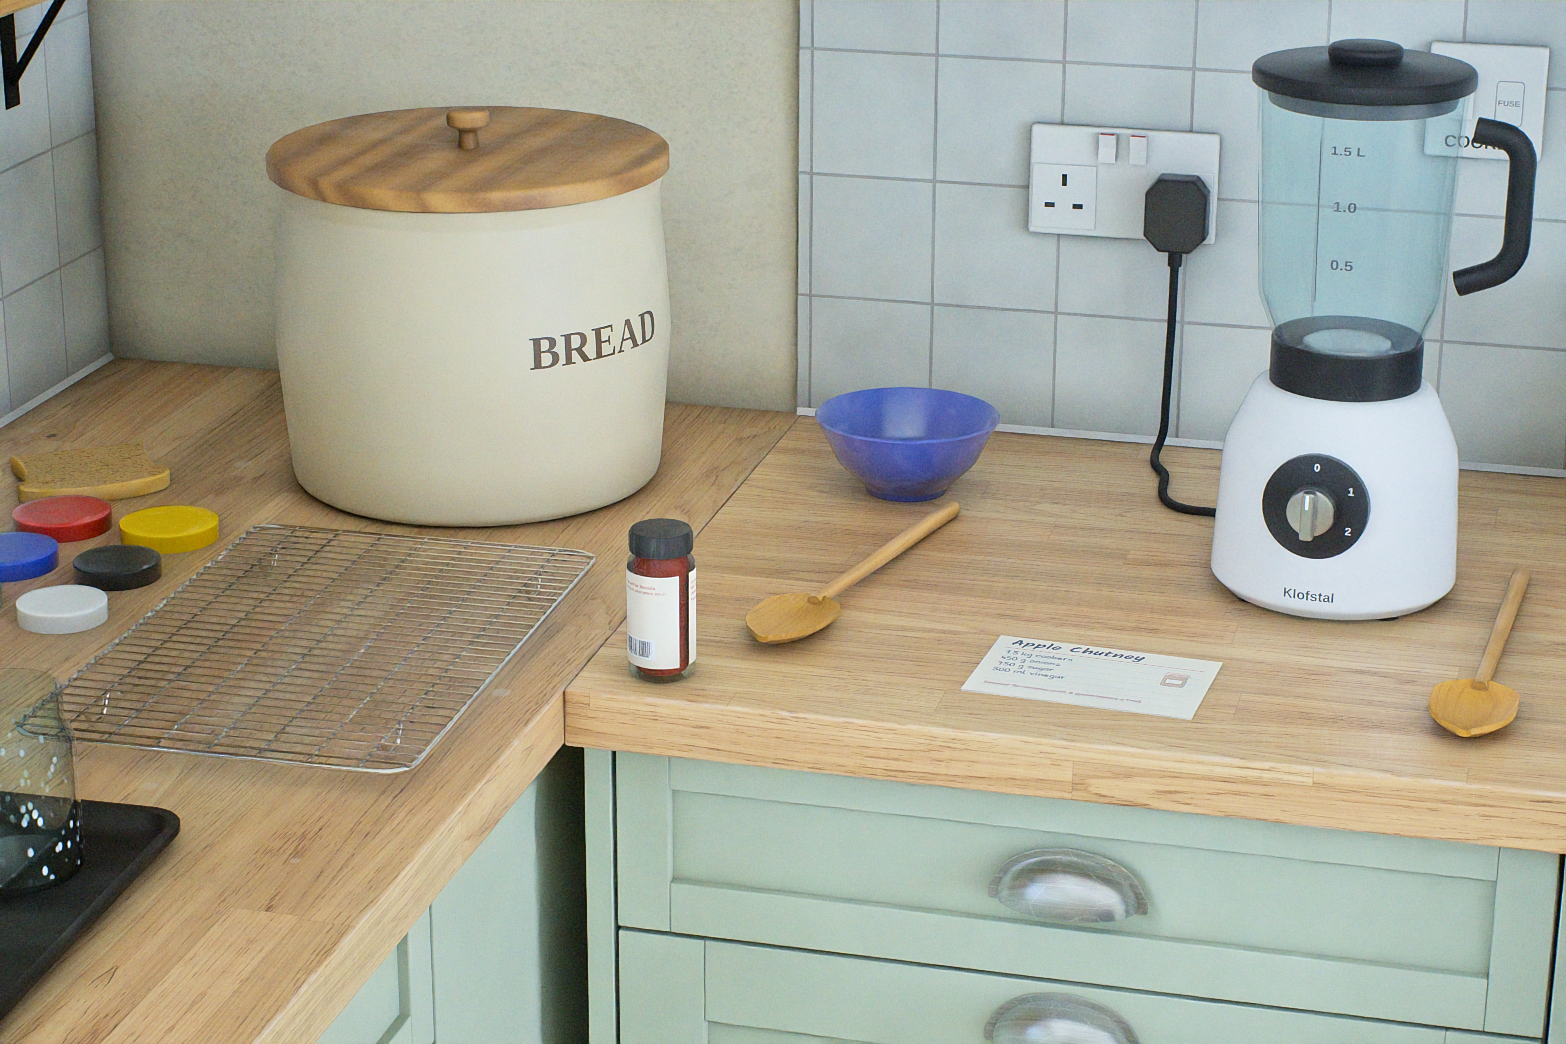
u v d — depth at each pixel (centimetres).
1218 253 247.8
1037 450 252.2
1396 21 238.6
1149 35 243.7
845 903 209.4
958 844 206.7
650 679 206.7
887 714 201.3
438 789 190.1
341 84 263.0
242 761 193.9
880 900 209.5
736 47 253.3
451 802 188.4
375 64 261.6
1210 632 214.9
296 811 187.1
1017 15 245.8
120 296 274.5
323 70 263.0
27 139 257.4
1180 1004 205.5
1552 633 214.9
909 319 256.0
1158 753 195.9
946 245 253.2
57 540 230.9
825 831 208.9
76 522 231.3
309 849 182.2
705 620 216.7
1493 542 232.1
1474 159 240.4
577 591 221.9
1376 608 215.1
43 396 263.7
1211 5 241.7
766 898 210.7
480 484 231.9
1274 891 202.1
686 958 213.7
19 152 256.3
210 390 266.8
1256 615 218.0
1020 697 203.9
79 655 210.2
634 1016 216.2
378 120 246.6
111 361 274.8
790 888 210.9
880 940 209.5
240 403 263.3
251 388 267.4
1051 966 206.9
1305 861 200.9
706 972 213.7
